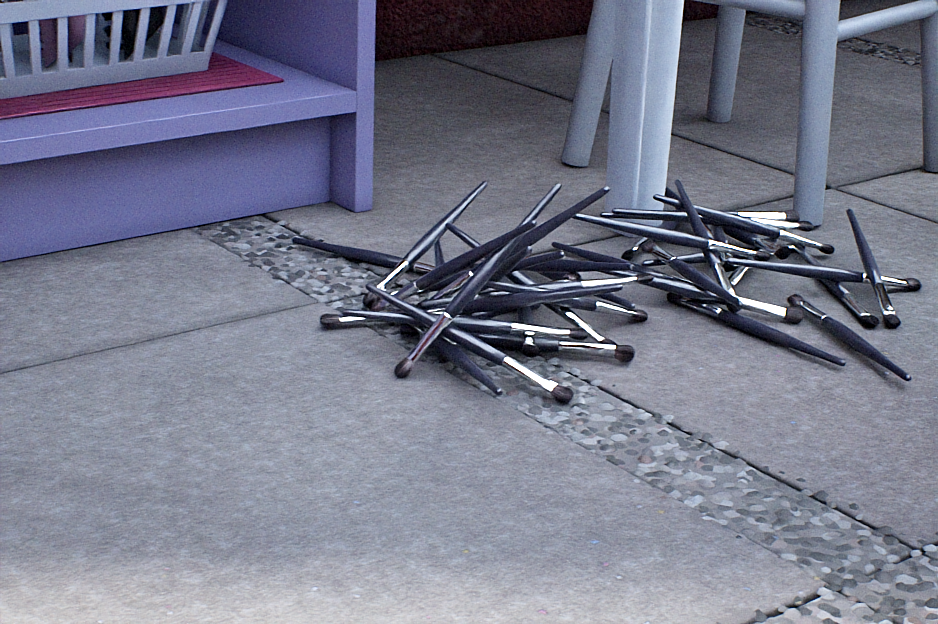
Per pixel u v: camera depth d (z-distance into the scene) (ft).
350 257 4.389
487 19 6.858
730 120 5.912
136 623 2.714
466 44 6.832
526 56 6.754
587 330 3.870
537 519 3.097
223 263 4.338
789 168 5.366
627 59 4.508
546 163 5.312
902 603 2.869
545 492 3.199
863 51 7.122
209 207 4.610
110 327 3.901
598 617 2.784
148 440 3.345
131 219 4.472
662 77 4.518
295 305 4.085
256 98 4.514
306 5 4.752
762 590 2.886
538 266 4.172
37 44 4.349
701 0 4.895
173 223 4.555
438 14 6.698
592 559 2.965
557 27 7.103
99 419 3.427
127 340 3.831
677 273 4.396
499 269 3.714
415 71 6.434
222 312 4.016
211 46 4.716
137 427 3.399
